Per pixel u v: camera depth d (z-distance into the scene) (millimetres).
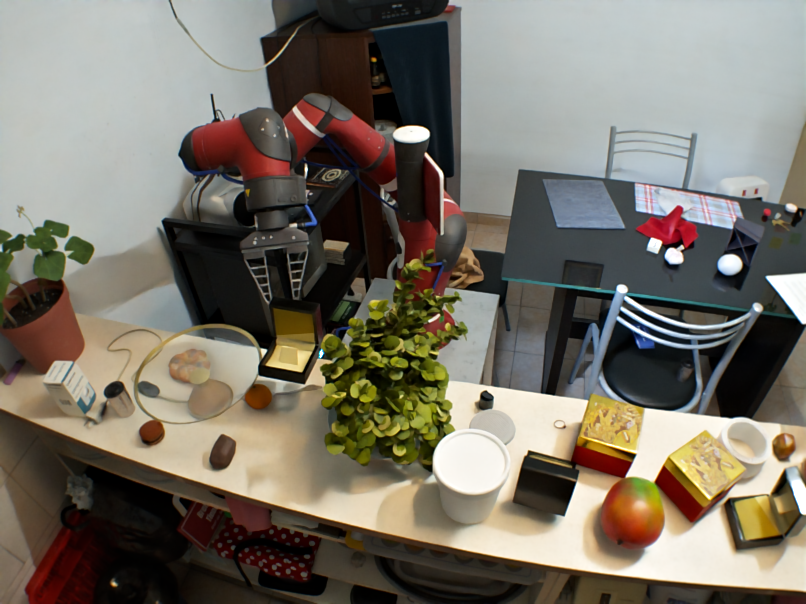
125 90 1353
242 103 1978
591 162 2644
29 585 1134
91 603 1332
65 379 919
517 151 2718
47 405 1006
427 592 1154
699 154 2438
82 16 1128
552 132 2597
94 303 1374
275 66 2069
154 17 1393
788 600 872
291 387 1028
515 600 1156
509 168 2795
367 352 852
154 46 1427
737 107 2220
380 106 2725
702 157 2443
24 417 980
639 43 2180
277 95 2158
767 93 2122
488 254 2053
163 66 1489
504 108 2581
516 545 759
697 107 2288
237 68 1895
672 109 2336
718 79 2166
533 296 2553
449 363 1437
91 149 1273
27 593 1121
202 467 891
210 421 970
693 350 1629
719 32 2024
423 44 1987
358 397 777
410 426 802
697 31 2056
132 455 911
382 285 1711
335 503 832
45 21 1021
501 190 2895
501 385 2139
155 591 1255
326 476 872
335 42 1945
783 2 1834
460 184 2919
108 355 1118
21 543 1130
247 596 1515
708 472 735
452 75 2274
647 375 1537
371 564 1251
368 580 1218
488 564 969
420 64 2035
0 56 929
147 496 1203
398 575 1176
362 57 1963
